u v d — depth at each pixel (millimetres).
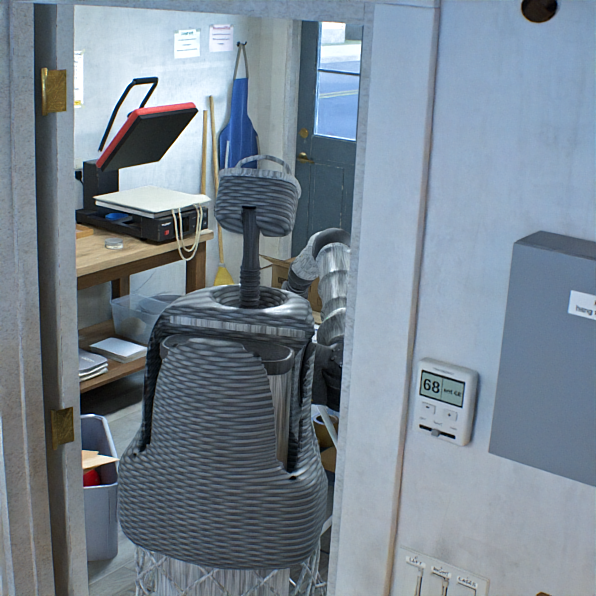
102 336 5133
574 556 1422
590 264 1221
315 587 2288
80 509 2448
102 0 1724
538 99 1302
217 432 1934
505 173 1355
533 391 1308
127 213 5114
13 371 2194
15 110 2025
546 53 1280
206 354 1922
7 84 2007
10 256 2117
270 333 2086
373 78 1422
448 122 1389
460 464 1505
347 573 1665
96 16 4866
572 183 1301
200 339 1944
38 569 2369
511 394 1328
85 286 4382
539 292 1271
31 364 2233
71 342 2306
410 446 1552
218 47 5629
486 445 1470
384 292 1495
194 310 2105
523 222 1356
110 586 3446
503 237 1379
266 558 2017
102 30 4920
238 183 2111
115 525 3579
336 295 2386
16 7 1963
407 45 1378
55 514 2488
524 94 1312
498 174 1362
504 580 1504
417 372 1486
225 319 2097
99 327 5254
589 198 1292
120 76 5091
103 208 4997
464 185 1397
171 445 1975
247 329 2091
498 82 1330
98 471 4074
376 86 1422
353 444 1595
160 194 4910
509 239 1374
